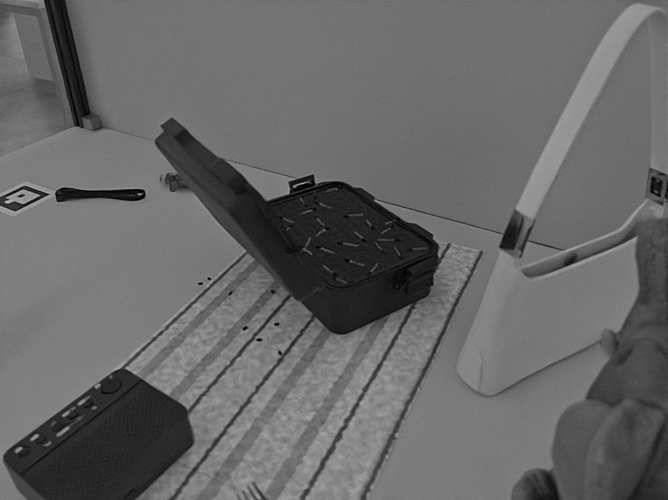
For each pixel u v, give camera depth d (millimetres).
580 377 665
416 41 843
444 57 834
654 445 362
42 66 3839
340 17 884
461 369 657
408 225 789
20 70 4071
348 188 885
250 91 1039
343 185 893
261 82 1017
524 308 605
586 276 640
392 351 695
